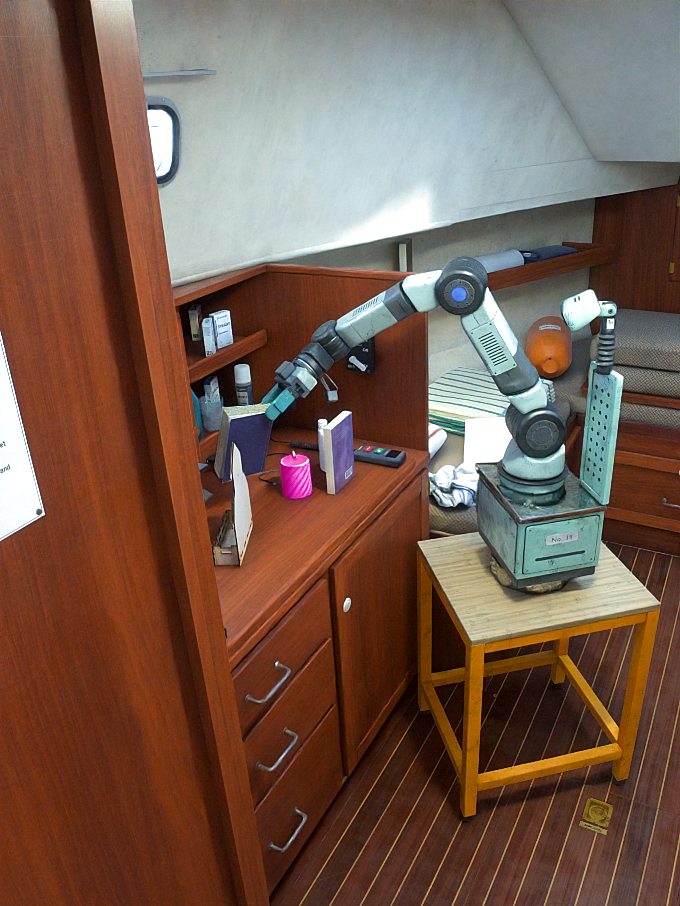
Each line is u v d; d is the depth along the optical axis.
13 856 0.721
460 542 1.958
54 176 0.633
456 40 2.082
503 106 2.323
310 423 2.168
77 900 0.816
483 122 2.305
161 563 0.852
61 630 0.732
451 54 2.095
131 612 0.820
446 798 1.946
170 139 1.641
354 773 2.035
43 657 0.717
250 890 1.141
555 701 2.233
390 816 1.906
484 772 2.014
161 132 1.650
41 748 0.733
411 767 2.044
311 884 1.746
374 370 1.976
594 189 2.809
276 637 1.426
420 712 2.214
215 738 0.978
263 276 2.036
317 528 1.686
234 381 2.244
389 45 1.949
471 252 2.973
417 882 1.736
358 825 1.887
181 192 1.728
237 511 1.547
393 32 1.937
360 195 2.136
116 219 0.691
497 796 1.941
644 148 2.583
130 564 0.806
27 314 0.635
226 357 1.966
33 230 0.625
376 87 1.989
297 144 1.920
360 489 1.839
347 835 1.862
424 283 1.539
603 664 2.362
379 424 2.051
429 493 2.035
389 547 1.870
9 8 0.565
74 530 0.726
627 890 1.680
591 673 2.330
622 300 3.421
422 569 1.977
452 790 1.968
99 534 0.757
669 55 2.135
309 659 1.582
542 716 2.183
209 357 1.907
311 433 2.154
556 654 2.224
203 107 1.670
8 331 0.621
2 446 0.634
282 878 1.762
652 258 3.282
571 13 2.089
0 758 0.688
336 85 1.907
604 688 2.268
